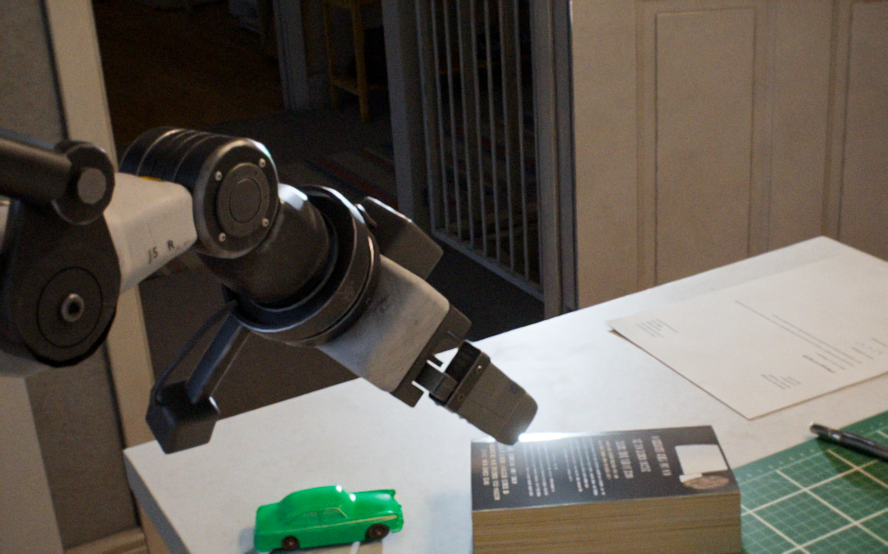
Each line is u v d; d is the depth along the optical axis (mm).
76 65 1708
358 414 1040
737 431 977
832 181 2173
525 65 5041
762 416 995
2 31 1660
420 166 3219
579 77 2080
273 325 537
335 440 1004
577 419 1010
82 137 1744
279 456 987
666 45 2065
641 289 2238
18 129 1712
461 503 911
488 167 3900
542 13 2127
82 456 1916
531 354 1119
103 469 1940
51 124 1732
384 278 555
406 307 546
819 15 2051
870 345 1092
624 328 1152
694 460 846
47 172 366
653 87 2097
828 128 2130
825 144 2140
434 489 930
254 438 1015
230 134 4431
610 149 2131
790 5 2043
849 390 1024
